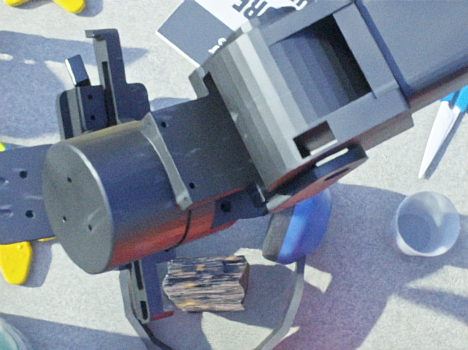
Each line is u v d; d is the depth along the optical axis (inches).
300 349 28.76
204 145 16.76
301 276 27.66
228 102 16.29
